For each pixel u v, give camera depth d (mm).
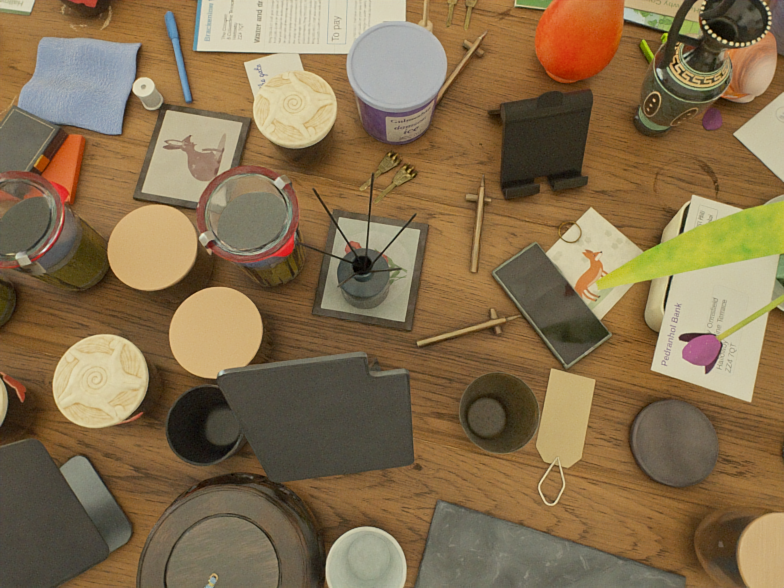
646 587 675
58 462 719
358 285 696
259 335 674
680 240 570
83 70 837
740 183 796
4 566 524
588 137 814
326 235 785
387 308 754
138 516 704
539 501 703
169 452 721
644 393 731
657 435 710
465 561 683
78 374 638
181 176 800
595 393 732
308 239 783
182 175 800
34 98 820
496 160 808
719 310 686
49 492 603
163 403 734
